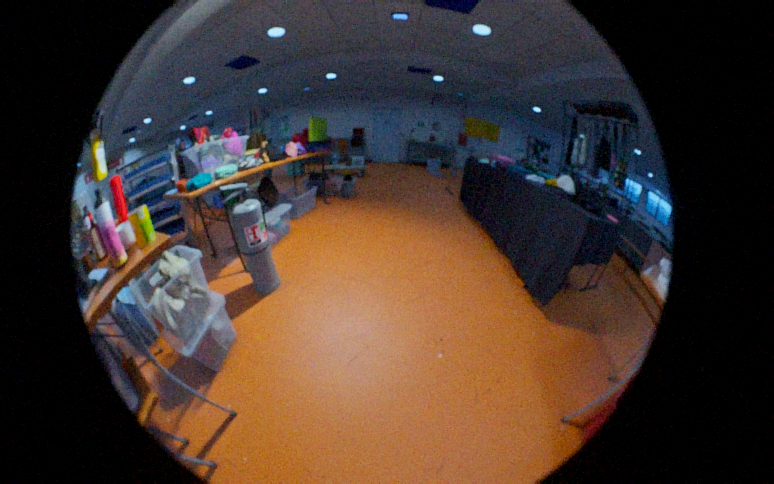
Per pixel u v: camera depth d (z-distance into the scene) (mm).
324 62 2719
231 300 1014
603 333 462
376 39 2096
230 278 1204
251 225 917
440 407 531
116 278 110
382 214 2370
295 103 6026
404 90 5567
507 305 1028
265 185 1574
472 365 701
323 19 1369
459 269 1419
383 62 2782
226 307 950
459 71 2651
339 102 5978
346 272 1390
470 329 910
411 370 726
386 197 2982
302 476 203
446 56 2428
